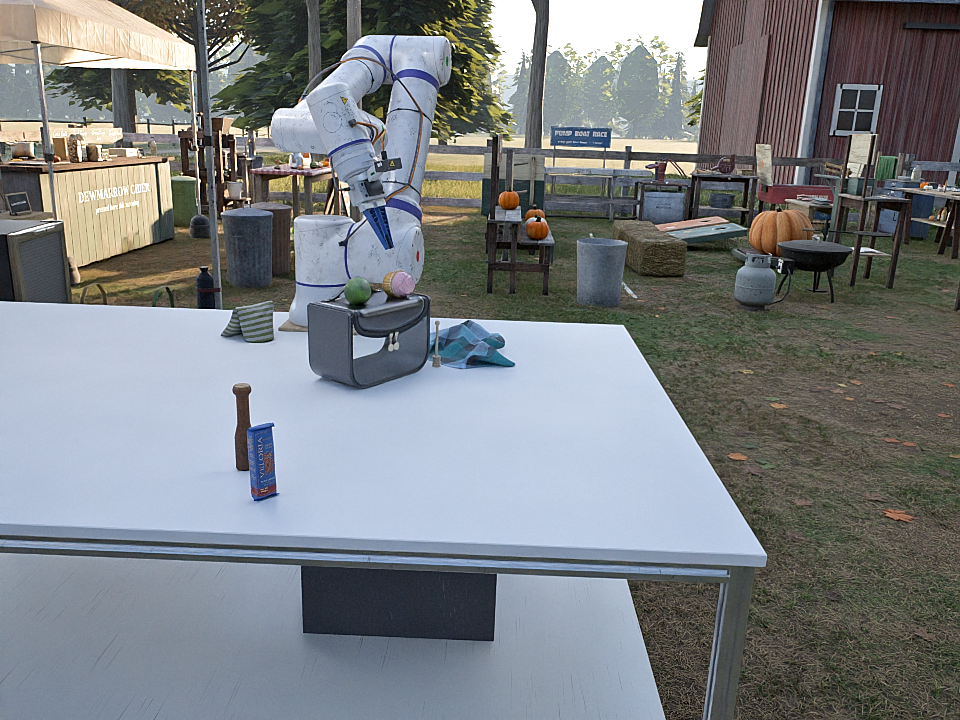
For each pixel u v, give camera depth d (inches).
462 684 64.52
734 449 138.77
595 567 43.03
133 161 309.34
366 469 50.50
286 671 65.32
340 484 48.27
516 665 67.04
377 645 68.99
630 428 59.12
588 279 246.58
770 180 466.63
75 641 68.12
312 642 69.08
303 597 69.21
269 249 256.97
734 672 44.33
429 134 86.97
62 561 80.23
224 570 79.64
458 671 66.05
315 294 82.93
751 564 42.00
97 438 53.87
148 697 61.85
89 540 42.95
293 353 75.25
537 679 65.42
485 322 89.91
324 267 82.17
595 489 48.81
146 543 42.92
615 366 74.71
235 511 44.49
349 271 82.01
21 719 59.16
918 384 179.74
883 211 462.17
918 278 320.34
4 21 229.77
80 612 72.11
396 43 88.16
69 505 44.51
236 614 72.62
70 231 270.61
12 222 145.95
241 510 44.63
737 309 250.57
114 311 88.98
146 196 325.71
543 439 56.43
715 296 267.93
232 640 68.98
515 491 48.16
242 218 247.41
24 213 183.15
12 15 229.17
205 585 76.97
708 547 42.39
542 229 259.70
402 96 86.09
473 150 508.36
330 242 81.42
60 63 344.62
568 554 42.08
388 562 42.91
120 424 56.45
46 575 77.70
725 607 43.24
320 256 81.73
